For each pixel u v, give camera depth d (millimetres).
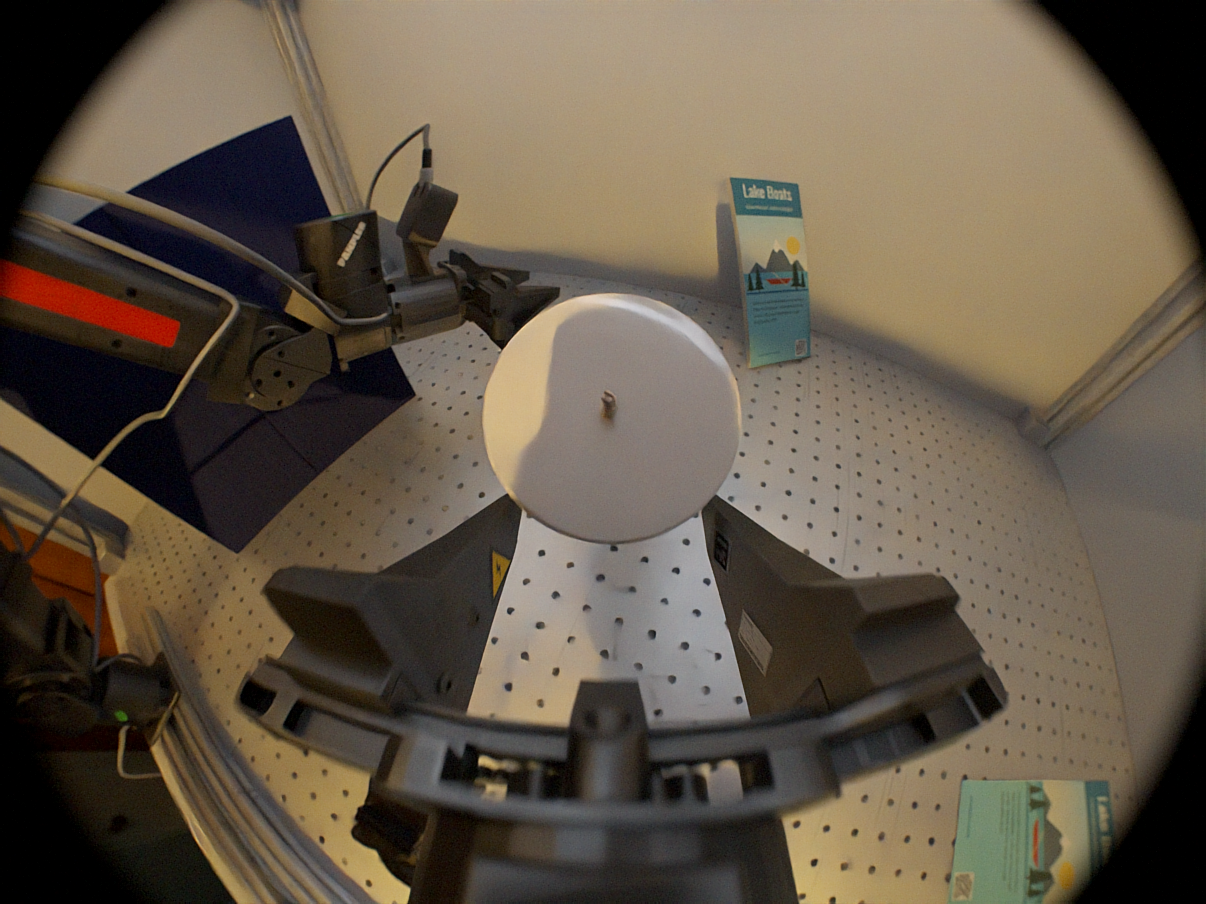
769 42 182
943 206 224
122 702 115
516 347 99
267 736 175
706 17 182
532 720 205
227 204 135
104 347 78
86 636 107
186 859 258
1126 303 145
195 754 138
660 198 383
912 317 342
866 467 306
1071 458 256
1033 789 108
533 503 95
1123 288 140
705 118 277
